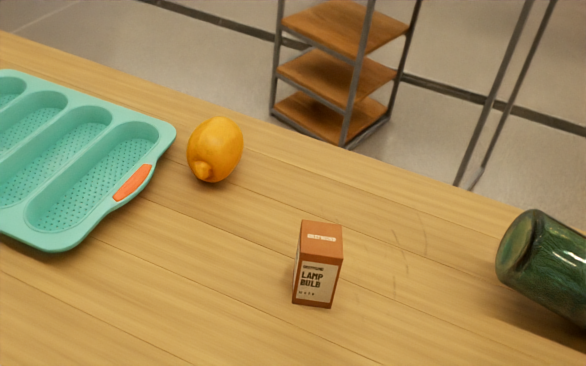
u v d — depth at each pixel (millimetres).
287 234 577
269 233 574
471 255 590
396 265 562
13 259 500
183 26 3061
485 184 2195
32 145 610
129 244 535
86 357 431
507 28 3796
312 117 2321
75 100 685
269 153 695
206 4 3382
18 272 489
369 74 2307
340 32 2071
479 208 661
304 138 736
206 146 581
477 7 4090
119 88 774
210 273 518
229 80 2621
